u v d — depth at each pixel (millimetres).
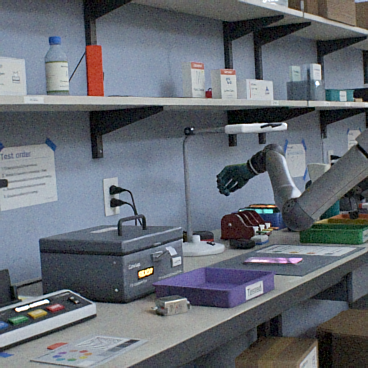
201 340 1355
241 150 3011
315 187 2065
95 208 2235
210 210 2800
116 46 2330
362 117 4237
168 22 2578
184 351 1307
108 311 1555
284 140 3354
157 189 2510
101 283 1640
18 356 1254
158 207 2513
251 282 1578
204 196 2765
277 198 2177
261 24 2819
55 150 2091
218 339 1407
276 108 2815
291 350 2394
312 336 3598
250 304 1551
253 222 2529
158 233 1726
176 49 2619
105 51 2284
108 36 2297
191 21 2704
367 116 4272
